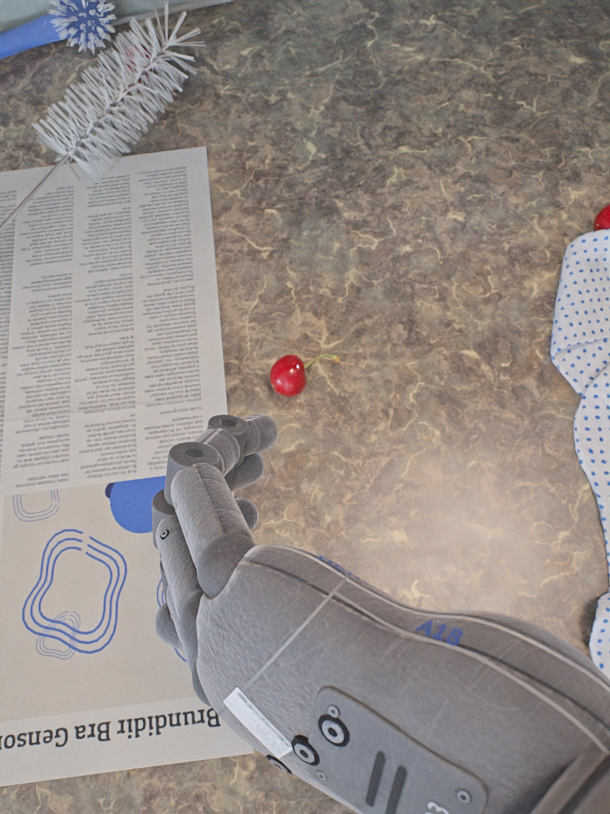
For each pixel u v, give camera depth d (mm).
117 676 330
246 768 312
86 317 409
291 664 137
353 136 452
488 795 117
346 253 417
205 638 155
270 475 365
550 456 360
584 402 368
